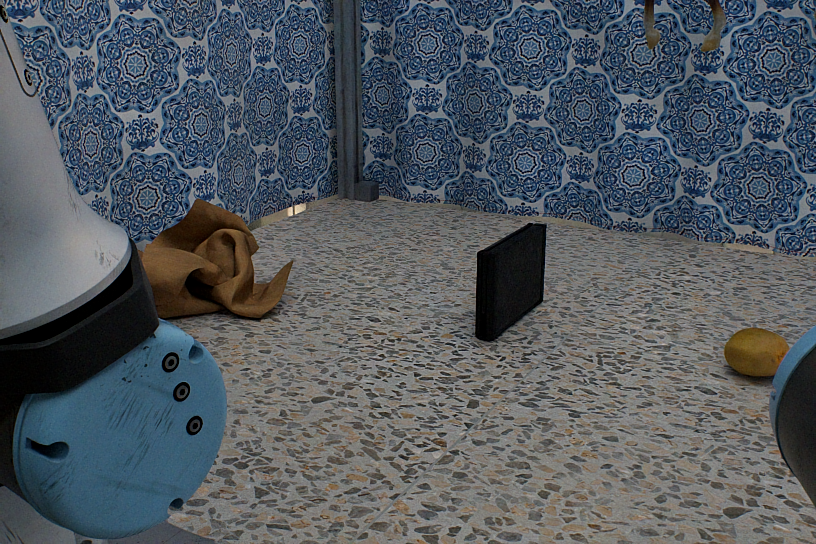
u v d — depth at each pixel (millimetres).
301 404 746
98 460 339
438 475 640
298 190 1377
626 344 863
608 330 897
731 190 1161
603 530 576
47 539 466
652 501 607
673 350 849
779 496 611
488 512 596
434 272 1071
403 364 821
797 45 1064
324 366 818
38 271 323
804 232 1118
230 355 841
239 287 934
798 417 352
